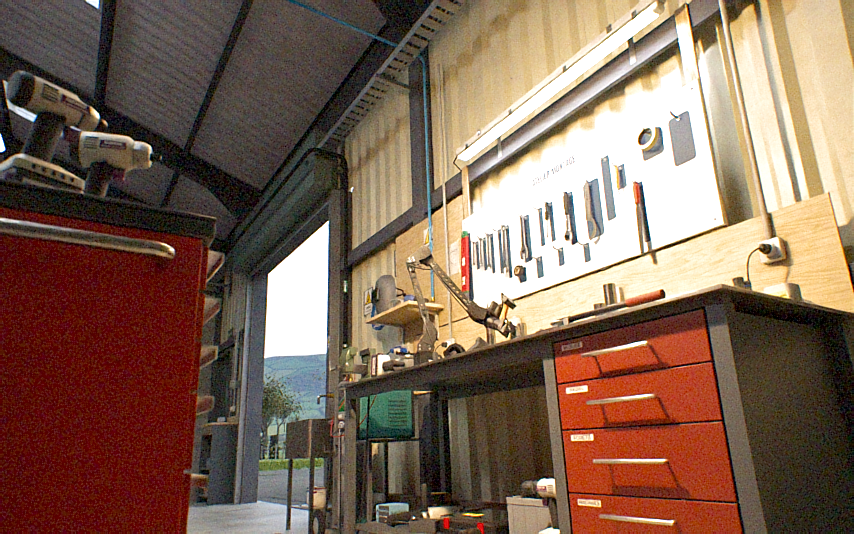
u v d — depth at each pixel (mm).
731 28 2460
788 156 2158
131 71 6931
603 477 1675
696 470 1436
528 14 3674
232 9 5682
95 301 881
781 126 2194
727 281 2173
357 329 5344
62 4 6295
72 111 1042
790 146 2157
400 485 4338
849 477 1664
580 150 2882
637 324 1634
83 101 7598
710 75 2474
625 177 2619
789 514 1447
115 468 843
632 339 1642
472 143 3505
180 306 949
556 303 2922
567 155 3214
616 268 2623
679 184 2377
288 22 5688
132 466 856
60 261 868
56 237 813
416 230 4271
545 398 3084
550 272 2959
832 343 1803
